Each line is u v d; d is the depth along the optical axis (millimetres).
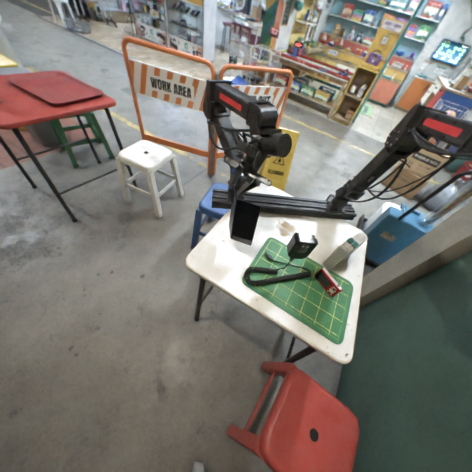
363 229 1780
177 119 2768
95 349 1040
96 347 1046
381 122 4443
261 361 1146
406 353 839
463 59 4638
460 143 423
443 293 833
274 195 903
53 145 1950
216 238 744
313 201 931
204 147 2449
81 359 1005
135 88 1599
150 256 1422
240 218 598
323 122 3762
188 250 1509
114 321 1134
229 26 5483
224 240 746
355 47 5259
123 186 1551
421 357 767
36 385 919
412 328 881
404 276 1059
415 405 690
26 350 988
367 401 889
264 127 563
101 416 897
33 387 914
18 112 1002
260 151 585
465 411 558
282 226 846
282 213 890
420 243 1057
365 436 803
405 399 735
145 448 862
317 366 1183
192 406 973
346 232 899
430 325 807
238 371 1096
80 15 5429
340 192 848
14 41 3426
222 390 1032
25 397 890
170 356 1081
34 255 1278
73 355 1009
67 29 4412
